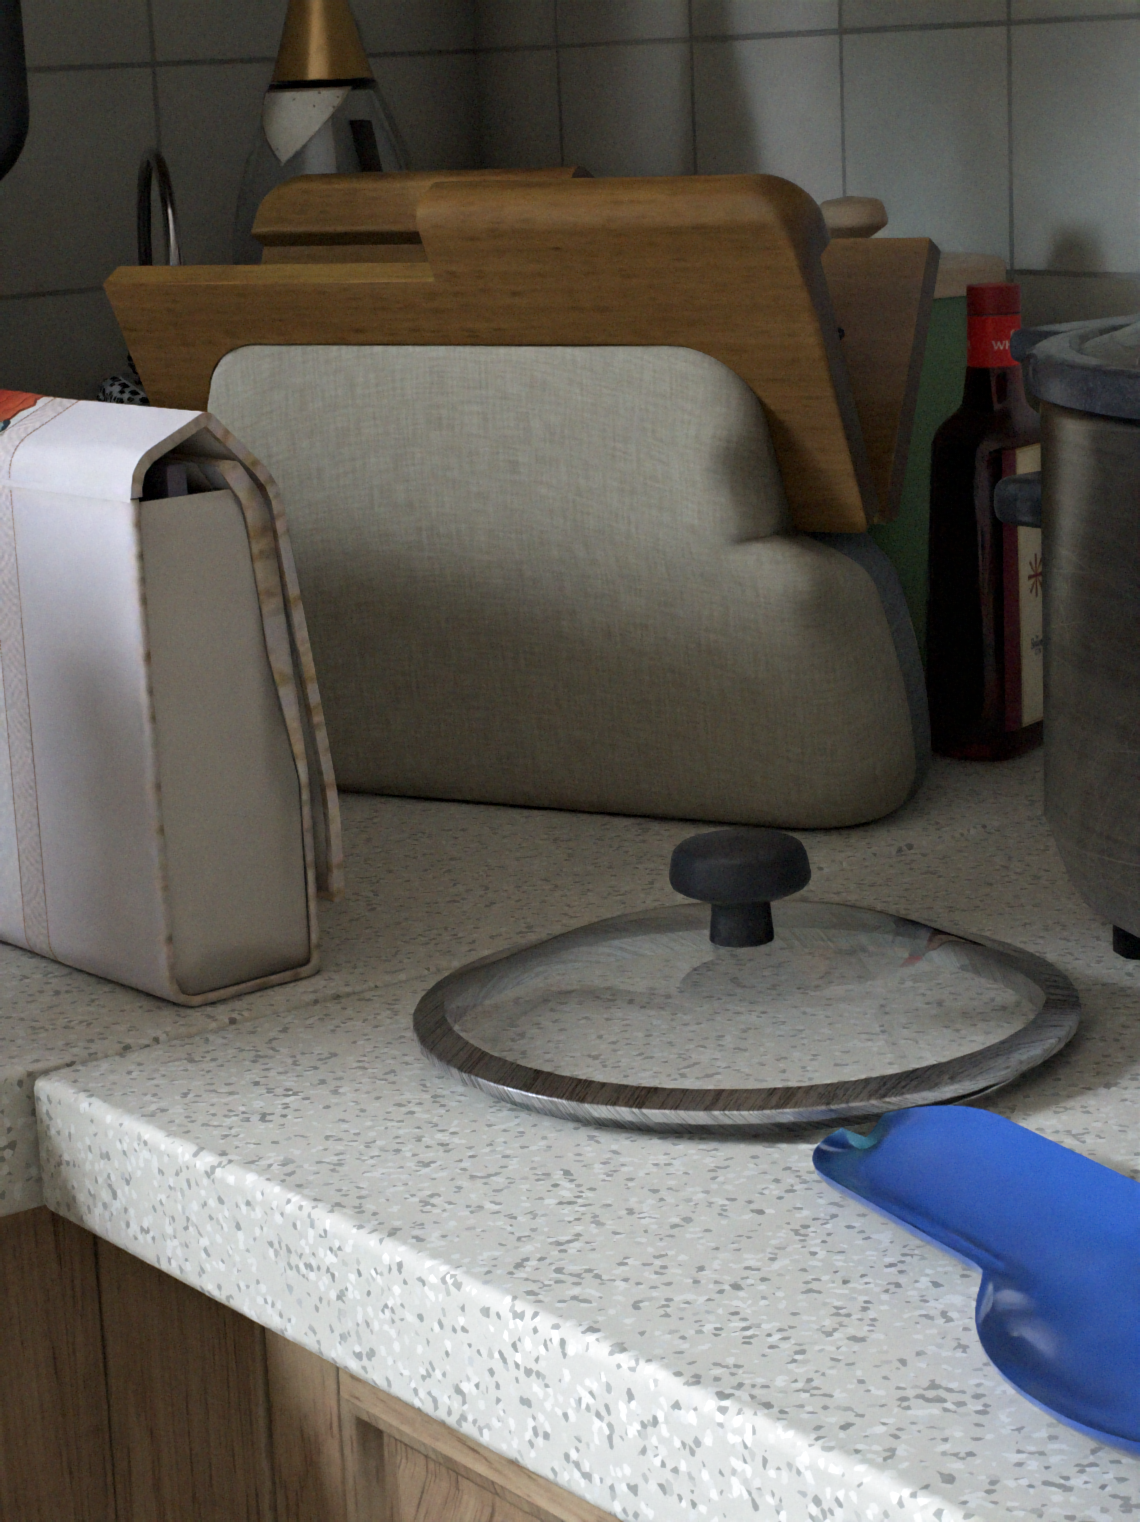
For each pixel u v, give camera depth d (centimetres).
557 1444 66.6
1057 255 134.3
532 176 114.5
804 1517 60.1
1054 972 85.8
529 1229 71.4
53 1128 83.7
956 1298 66.4
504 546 107.9
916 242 108.1
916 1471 58.4
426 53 163.0
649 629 106.1
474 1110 79.8
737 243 99.1
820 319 99.9
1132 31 128.8
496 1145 77.1
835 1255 69.1
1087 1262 65.4
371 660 111.9
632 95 155.3
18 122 117.3
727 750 106.2
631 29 154.5
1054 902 96.6
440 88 163.9
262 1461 85.5
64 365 152.6
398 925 97.4
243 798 89.7
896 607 107.2
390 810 112.6
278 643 89.7
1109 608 83.9
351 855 106.4
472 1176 75.0
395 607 110.8
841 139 143.8
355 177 118.3
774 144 147.5
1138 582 82.4
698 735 106.5
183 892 88.8
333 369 109.5
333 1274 73.0
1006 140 135.5
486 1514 78.2
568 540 106.7
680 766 107.3
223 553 88.1
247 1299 76.6
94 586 88.0
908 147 140.4
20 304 150.7
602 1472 65.4
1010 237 136.3
